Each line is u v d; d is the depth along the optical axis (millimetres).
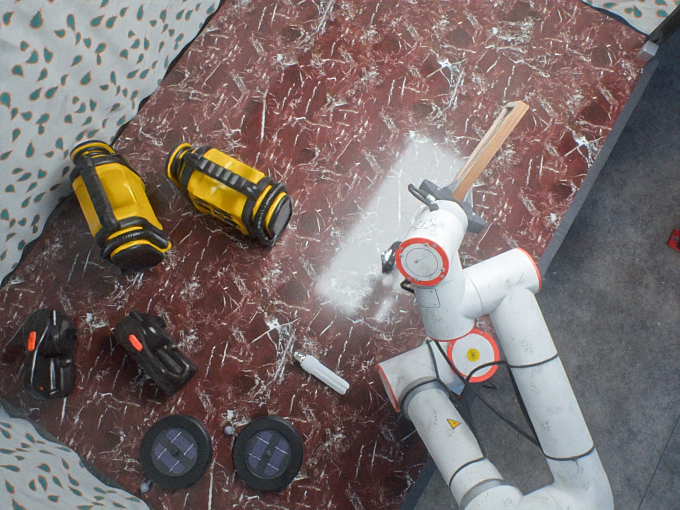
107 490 1219
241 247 1376
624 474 2069
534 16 1532
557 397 756
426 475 1260
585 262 2256
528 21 1528
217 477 1254
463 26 1523
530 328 760
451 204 795
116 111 1385
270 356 1316
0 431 1150
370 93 1474
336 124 1453
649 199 2319
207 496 1244
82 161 1156
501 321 777
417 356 1120
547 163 1432
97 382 1300
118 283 1354
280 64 1492
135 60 1322
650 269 2250
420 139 1445
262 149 1436
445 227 737
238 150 1435
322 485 1251
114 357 1313
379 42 1509
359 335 1329
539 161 1433
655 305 2217
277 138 1443
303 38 1511
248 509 1238
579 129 1454
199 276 1359
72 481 1165
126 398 1292
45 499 1034
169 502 1241
